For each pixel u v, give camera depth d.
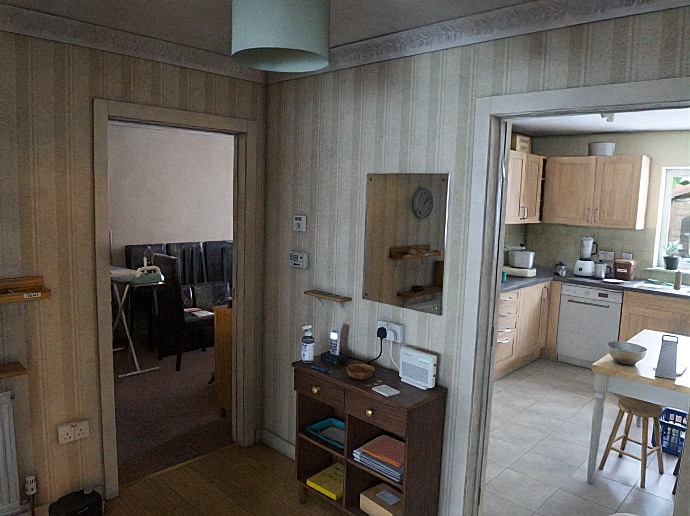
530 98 2.015
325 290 2.931
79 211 2.464
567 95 1.913
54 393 2.465
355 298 2.772
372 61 2.571
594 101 1.847
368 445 2.464
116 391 4.189
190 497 2.769
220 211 6.415
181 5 2.082
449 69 2.276
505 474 3.116
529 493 2.911
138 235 5.680
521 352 4.991
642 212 5.056
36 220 2.329
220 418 3.775
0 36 2.136
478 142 2.187
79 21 2.279
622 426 3.824
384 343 2.650
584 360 5.205
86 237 2.502
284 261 3.170
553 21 1.930
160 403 3.994
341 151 2.772
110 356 2.638
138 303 5.372
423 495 2.341
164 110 2.705
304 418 2.744
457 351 2.347
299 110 2.984
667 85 1.679
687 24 1.634
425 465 2.323
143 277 4.349
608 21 1.804
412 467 2.246
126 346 5.405
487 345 2.318
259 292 3.319
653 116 4.233
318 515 2.658
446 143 2.314
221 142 6.314
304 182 2.995
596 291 4.998
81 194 2.462
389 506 2.391
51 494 2.497
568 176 5.389
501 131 2.201
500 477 3.080
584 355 5.121
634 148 5.199
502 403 4.228
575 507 2.776
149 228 5.765
